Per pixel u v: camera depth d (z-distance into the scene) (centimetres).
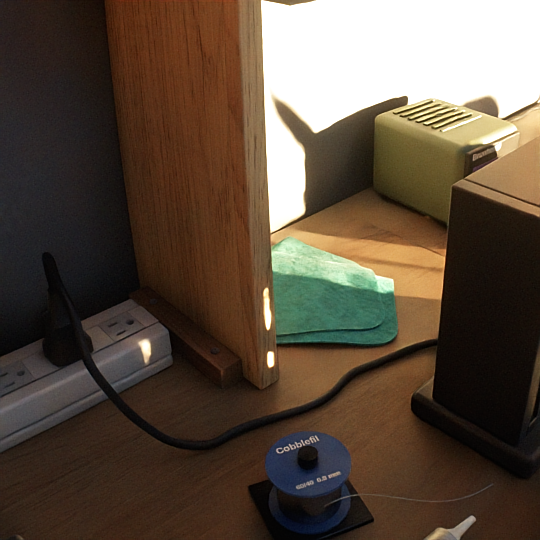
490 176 39.9
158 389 48.0
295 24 64.9
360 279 59.4
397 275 62.6
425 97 83.5
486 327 39.7
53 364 44.7
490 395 40.9
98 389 45.6
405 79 79.6
